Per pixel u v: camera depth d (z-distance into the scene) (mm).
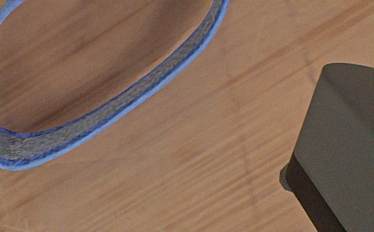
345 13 231
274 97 236
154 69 228
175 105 236
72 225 244
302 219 247
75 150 238
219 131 238
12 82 232
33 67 231
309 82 236
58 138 224
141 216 244
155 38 230
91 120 224
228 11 229
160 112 236
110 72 233
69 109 235
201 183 242
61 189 241
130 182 241
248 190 244
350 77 51
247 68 234
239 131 239
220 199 244
